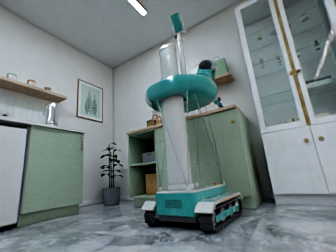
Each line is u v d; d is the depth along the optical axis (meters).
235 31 2.390
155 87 1.280
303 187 1.475
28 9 2.321
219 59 2.297
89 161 2.835
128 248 0.854
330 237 0.811
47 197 1.717
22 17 2.423
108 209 2.109
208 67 1.425
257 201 1.615
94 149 2.954
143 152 2.502
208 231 0.974
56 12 2.382
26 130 1.686
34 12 2.364
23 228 1.480
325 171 1.419
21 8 2.305
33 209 1.609
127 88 3.347
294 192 1.500
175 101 1.265
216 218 1.000
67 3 2.275
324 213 1.202
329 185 1.395
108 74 3.544
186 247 0.810
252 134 2.087
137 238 0.989
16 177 1.557
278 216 1.201
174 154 1.200
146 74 3.143
